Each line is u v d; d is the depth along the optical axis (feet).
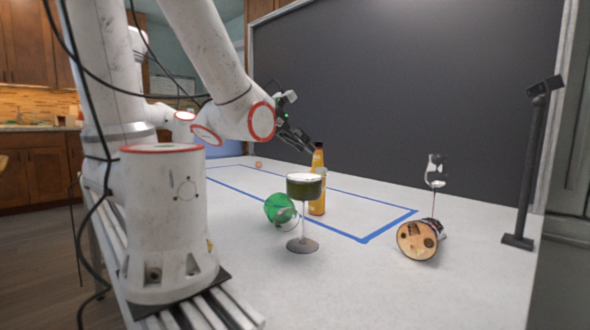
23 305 4.395
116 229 1.916
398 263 1.706
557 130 2.478
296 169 4.920
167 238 1.143
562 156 2.859
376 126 4.028
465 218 2.531
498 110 2.885
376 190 3.520
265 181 3.920
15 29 8.383
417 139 3.583
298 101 5.260
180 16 1.190
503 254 1.835
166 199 1.117
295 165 5.352
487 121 2.971
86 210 4.299
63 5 0.984
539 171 2.605
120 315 4.263
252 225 2.283
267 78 5.941
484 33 2.909
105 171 1.219
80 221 8.075
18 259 5.819
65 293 4.747
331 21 4.468
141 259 1.136
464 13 3.032
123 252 1.620
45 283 5.011
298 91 5.233
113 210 2.571
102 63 1.266
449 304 1.320
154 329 1.011
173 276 1.145
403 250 1.803
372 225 2.330
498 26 2.810
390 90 3.805
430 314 1.250
